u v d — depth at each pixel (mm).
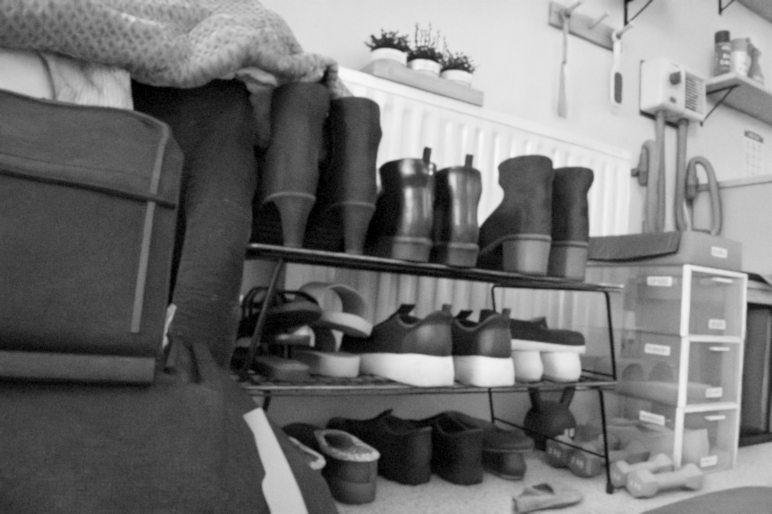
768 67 2215
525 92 1566
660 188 1761
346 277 1176
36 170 384
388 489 963
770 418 1595
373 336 900
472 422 1231
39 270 357
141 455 336
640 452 1155
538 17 1599
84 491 321
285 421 1195
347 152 788
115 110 481
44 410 328
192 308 686
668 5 1899
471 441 1014
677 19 1921
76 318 358
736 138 2077
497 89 1518
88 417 334
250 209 757
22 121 432
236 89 789
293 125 750
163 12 693
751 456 1357
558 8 1614
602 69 1722
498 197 1374
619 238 1319
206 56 688
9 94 450
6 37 583
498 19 1527
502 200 985
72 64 651
